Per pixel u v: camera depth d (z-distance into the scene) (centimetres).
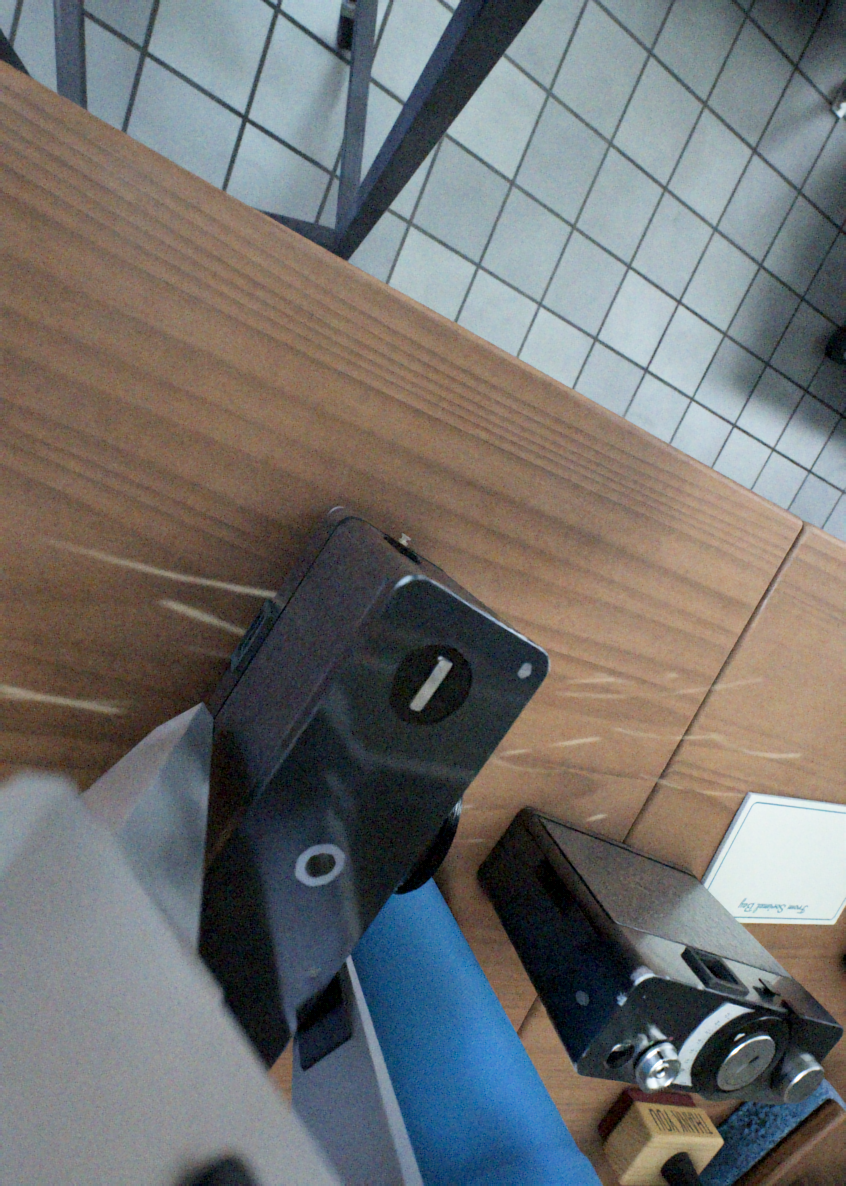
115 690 14.9
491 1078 12.4
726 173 108.7
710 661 21.2
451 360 14.8
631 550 18.4
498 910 19.4
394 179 51.1
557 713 19.8
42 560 13.4
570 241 104.0
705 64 101.3
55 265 11.8
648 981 14.8
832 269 122.3
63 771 15.2
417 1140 11.4
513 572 17.4
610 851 21.3
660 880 21.5
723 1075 16.6
